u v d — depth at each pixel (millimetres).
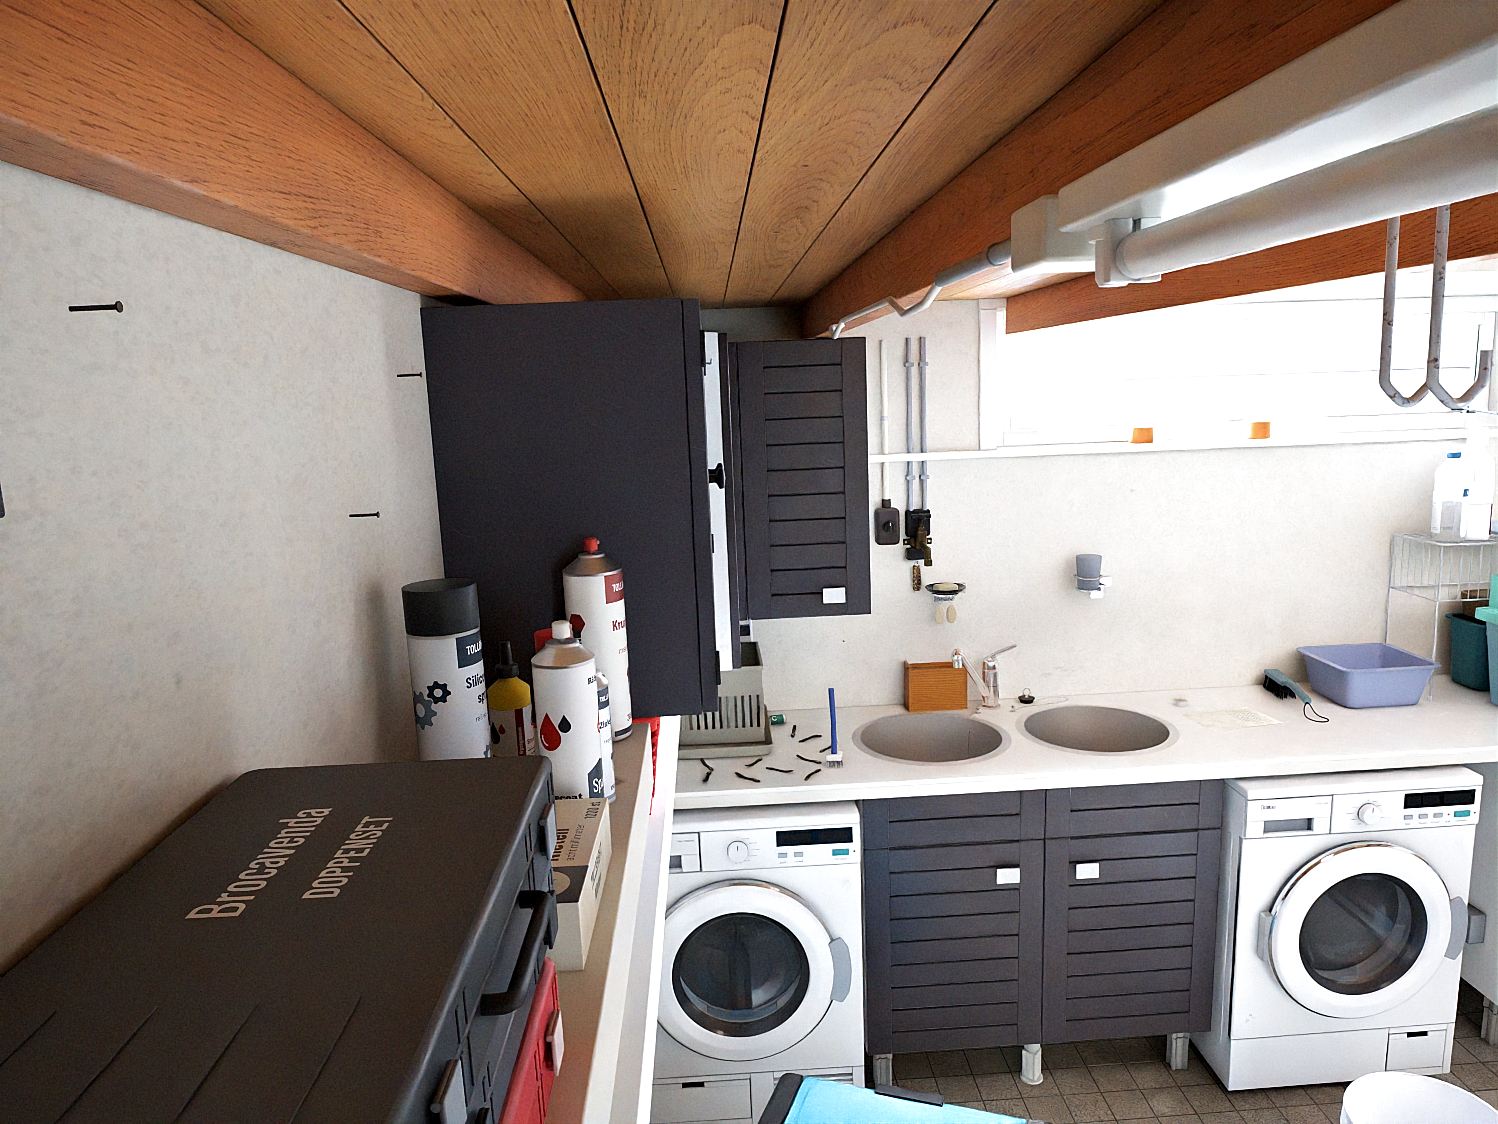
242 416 664
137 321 544
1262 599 3032
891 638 3004
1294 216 403
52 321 472
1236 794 2504
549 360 1110
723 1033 2472
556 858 736
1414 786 2464
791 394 2521
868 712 2973
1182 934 2585
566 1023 624
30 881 438
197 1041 358
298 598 741
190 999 384
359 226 761
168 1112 320
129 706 521
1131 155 513
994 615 3005
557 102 741
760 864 2428
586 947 697
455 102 729
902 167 1020
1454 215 1128
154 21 478
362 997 381
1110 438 3018
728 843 2415
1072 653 3036
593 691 872
